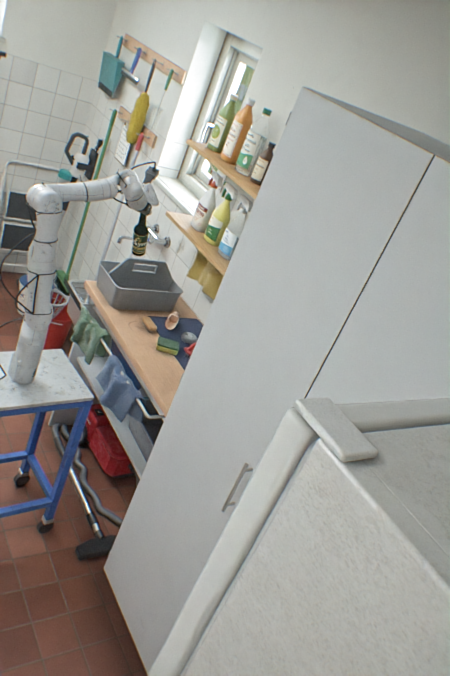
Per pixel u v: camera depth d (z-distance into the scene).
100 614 2.427
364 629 0.631
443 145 1.749
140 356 2.463
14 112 3.880
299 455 0.727
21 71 3.763
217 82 3.170
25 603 2.348
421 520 0.632
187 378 2.035
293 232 1.639
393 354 1.361
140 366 2.400
